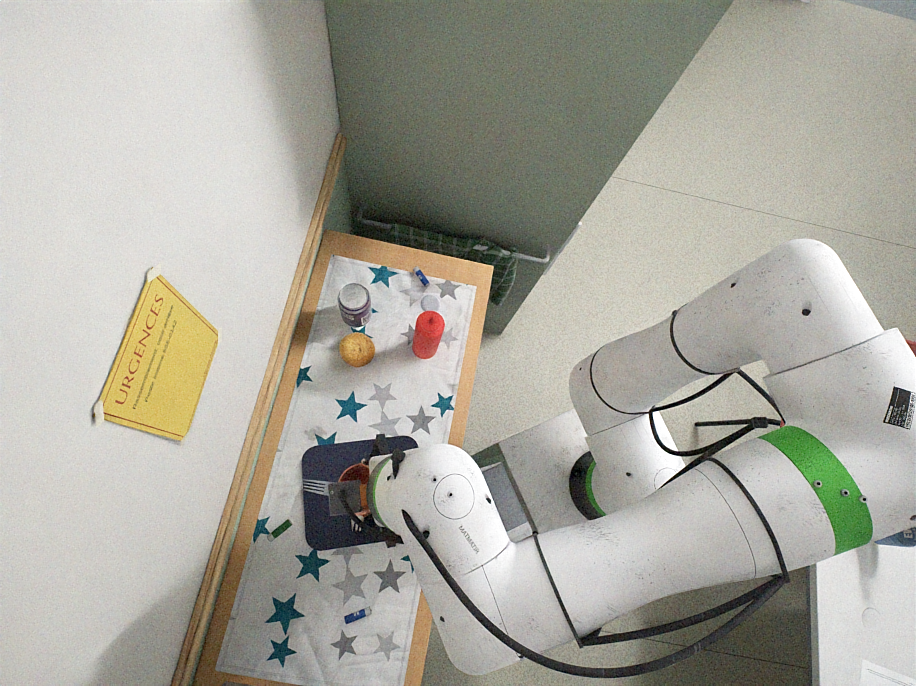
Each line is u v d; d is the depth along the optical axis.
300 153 0.881
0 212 0.314
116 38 0.382
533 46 0.841
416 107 1.018
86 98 0.365
